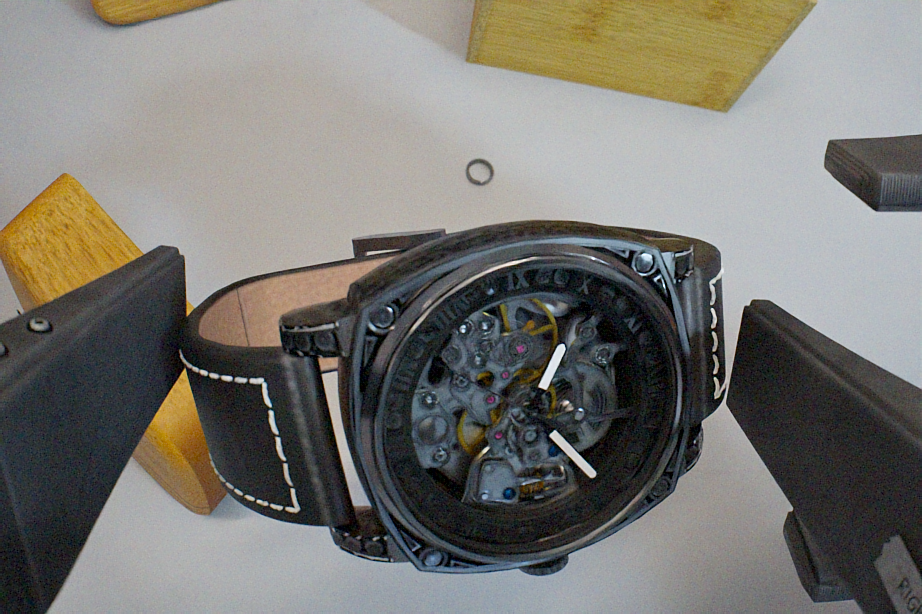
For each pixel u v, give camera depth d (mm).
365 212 298
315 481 82
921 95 445
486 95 343
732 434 307
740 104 391
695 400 107
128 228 257
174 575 205
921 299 373
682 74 356
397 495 80
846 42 443
